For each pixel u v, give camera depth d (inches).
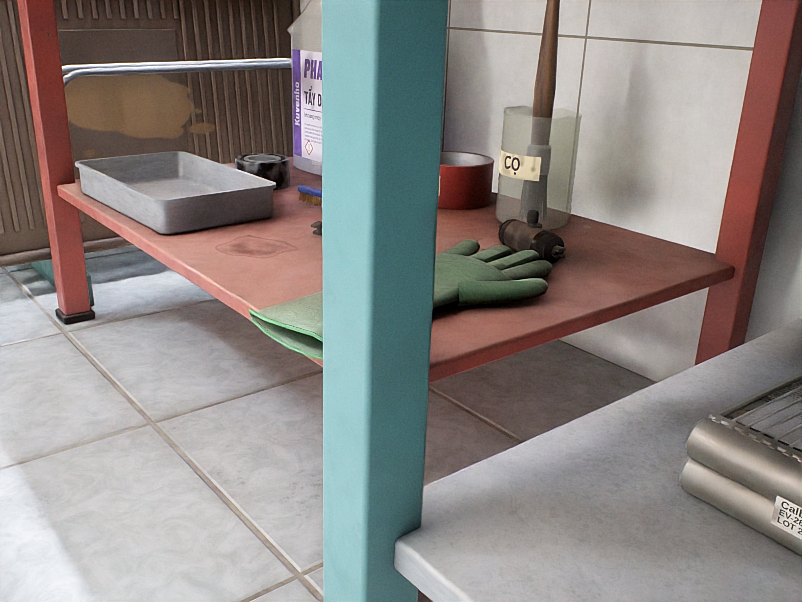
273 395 36.07
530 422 34.47
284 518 27.59
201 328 43.00
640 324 38.55
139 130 48.41
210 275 28.21
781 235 32.18
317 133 43.54
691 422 21.27
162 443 31.93
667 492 18.15
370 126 12.79
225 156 52.53
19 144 44.40
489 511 17.26
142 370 38.00
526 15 40.22
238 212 34.40
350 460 15.46
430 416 34.71
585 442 20.12
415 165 13.54
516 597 14.78
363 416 14.75
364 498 15.38
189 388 36.42
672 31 34.12
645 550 16.18
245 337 42.05
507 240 31.81
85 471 29.90
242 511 27.94
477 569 15.48
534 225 31.09
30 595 23.71
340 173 13.71
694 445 17.37
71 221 41.44
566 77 39.04
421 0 12.57
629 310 27.31
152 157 40.91
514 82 41.76
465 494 17.82
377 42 12.31
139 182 40.79
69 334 41.83
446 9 12.95
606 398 36.81
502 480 18.39
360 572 16.06
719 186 33.86
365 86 12.65
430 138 13.56
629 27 35.72
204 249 31.05
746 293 31.69
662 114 35.30
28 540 26.06
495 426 34.17
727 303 31.81
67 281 42.26
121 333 42.03
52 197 40.47
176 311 45.18
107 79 46.65
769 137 29.14
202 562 25.33
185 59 49.31
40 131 39.35
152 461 30.68
